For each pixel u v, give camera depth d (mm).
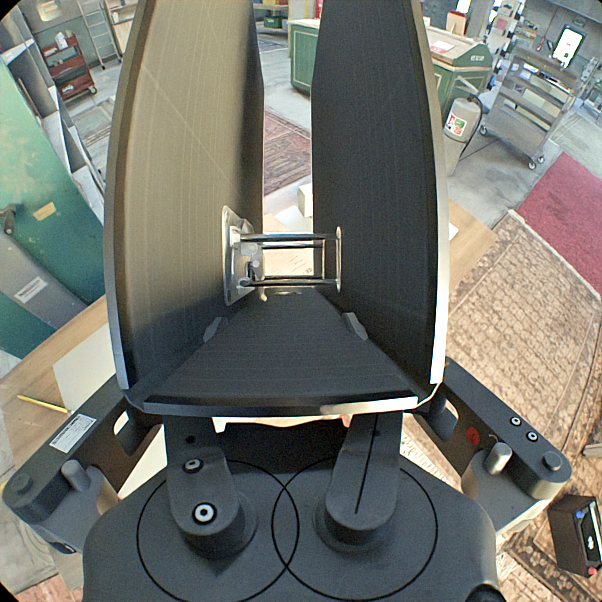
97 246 775
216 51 100
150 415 83
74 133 1438
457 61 1361
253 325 131
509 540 835
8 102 331
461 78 1443
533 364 1258
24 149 424
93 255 784
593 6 4114
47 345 457
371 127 88
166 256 74
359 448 53
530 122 2181
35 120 403
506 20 1884
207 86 96
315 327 126
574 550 673
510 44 5905
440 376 56
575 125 3620
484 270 1550
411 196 63
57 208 591
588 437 1039
